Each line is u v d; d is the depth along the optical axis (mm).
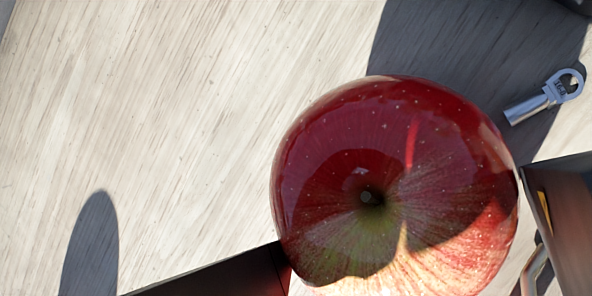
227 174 226
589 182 50
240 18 217
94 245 261
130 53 241
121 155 248
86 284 266
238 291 127
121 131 247
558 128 177
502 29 180
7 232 289
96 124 253
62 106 261
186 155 233
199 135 230
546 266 182
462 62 186
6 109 280
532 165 115
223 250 231
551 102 172
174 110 234
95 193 257
